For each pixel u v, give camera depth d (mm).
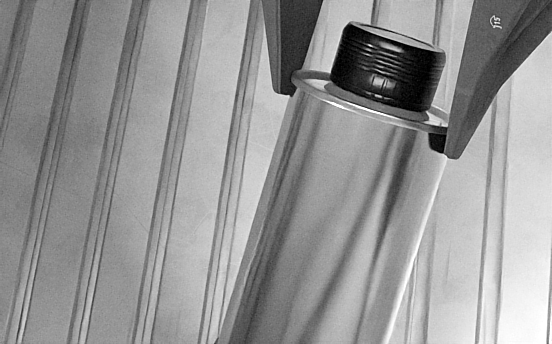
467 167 595
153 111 618
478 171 594
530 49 379
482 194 589
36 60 634
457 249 579
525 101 607
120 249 590
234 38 632
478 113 377
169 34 635
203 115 615
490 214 598
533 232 580
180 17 639
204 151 607
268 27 369
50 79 629
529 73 613
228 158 607
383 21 643
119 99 629
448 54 633
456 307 568
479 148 599
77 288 584
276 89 385
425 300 583
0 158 613
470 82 350
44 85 628
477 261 576
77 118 619
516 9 327
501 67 380
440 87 626
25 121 621
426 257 591
